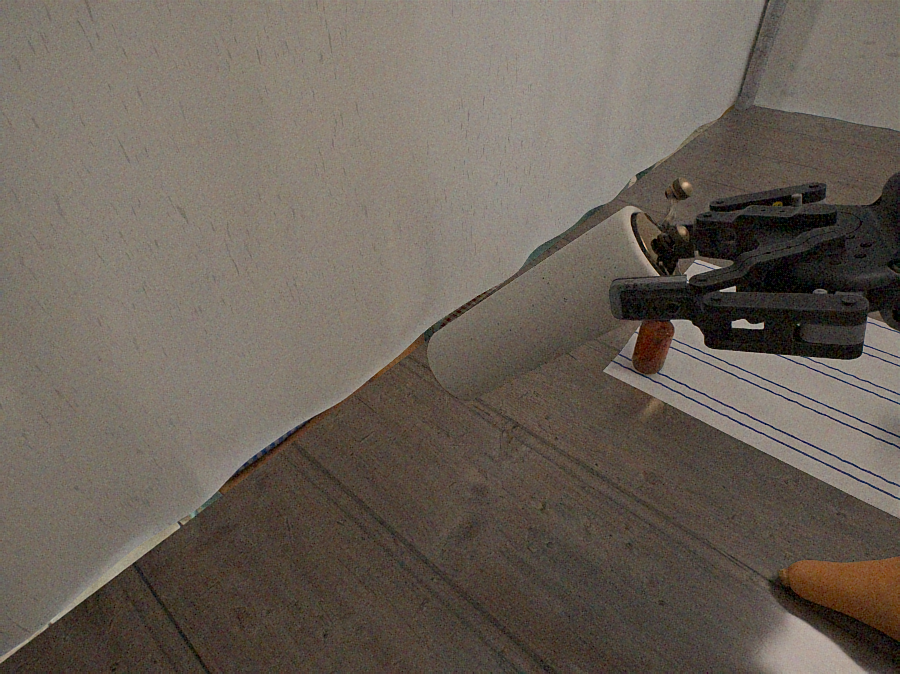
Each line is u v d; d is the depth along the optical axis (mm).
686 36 962
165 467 479
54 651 435
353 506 527
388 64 477
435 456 569
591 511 515
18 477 387
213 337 470
